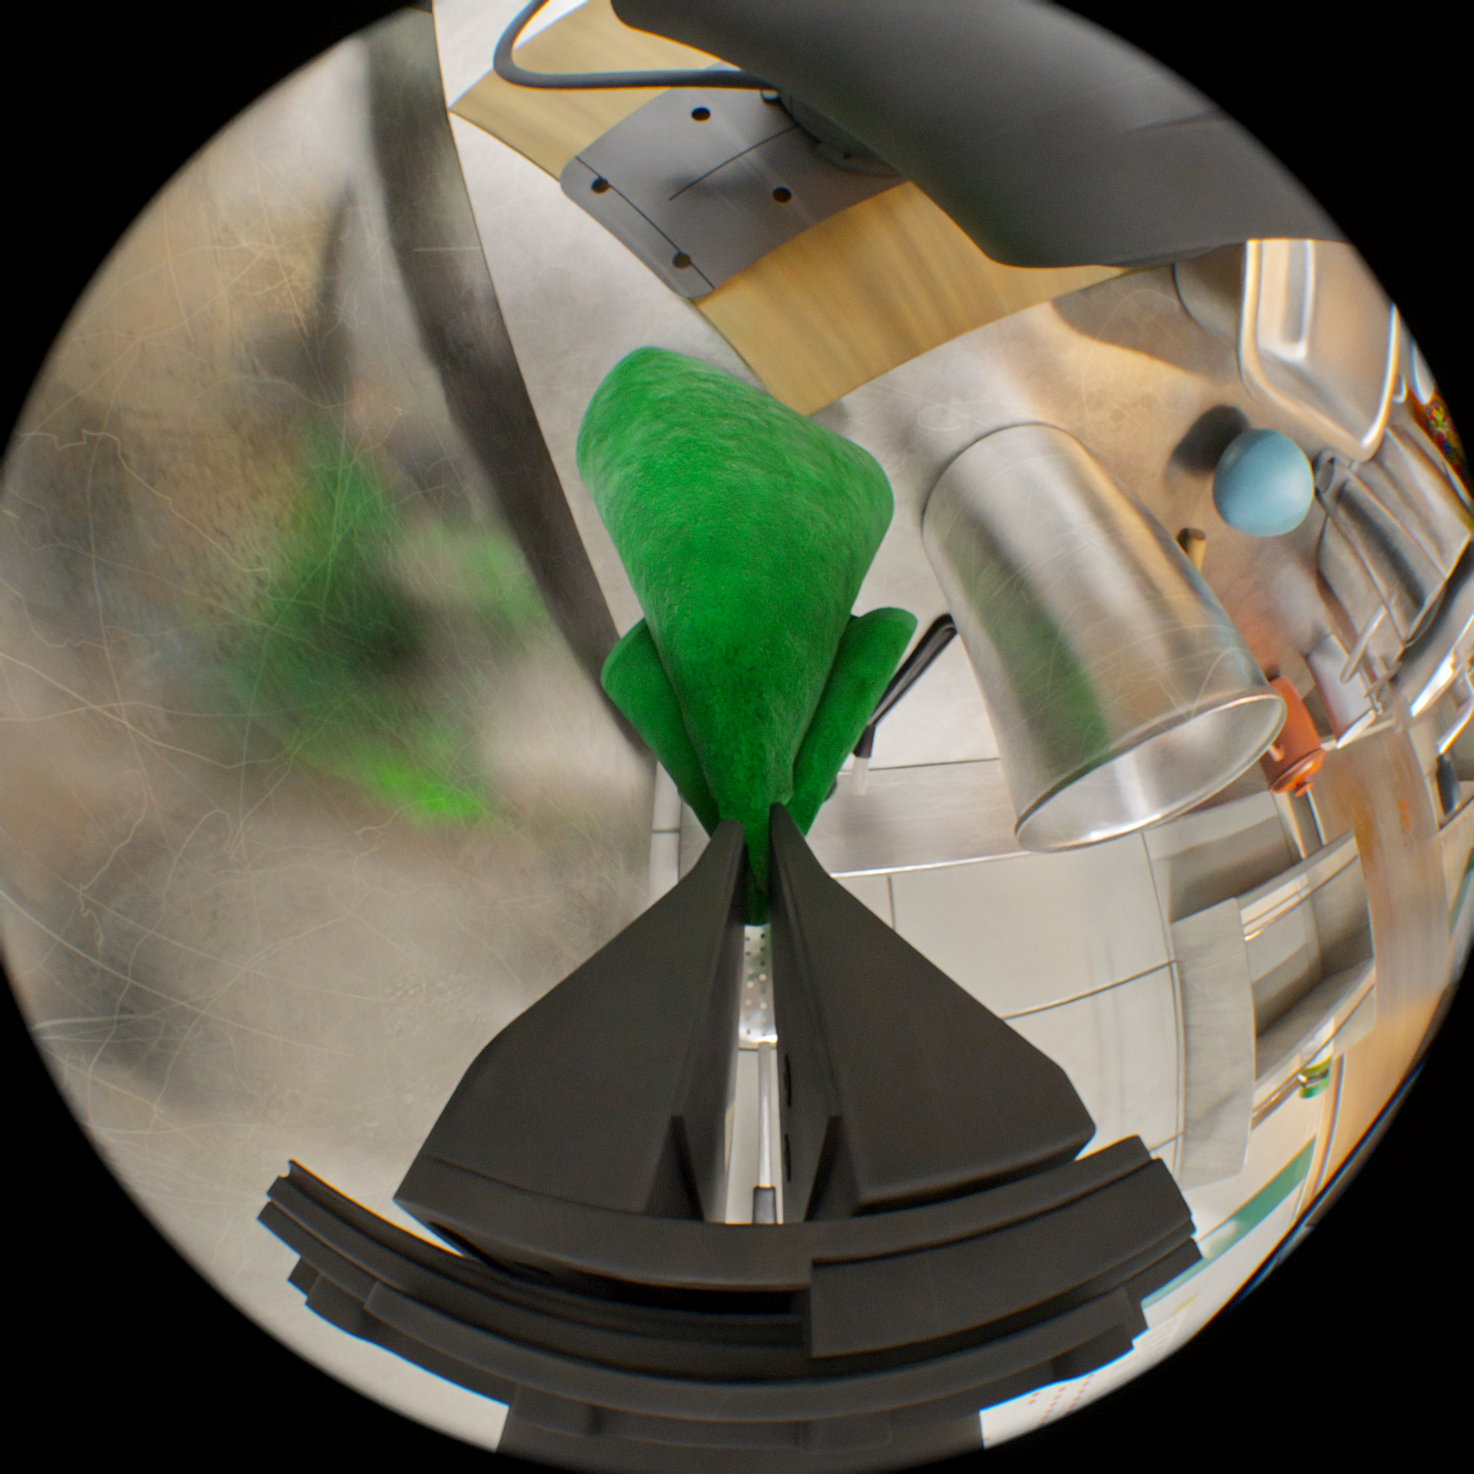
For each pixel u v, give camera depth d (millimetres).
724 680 93
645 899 369
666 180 81
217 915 51
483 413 161
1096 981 311
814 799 105
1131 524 118
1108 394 141
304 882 79
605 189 86
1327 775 326
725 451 116
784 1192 51
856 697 113
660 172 79
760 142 70
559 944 213
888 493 162
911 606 267
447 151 71
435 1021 114
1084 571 121
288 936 70
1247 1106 120
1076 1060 274
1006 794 406
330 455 86
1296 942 238
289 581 79
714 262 108
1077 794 180
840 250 108
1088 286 97
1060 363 136
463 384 142
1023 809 135
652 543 109
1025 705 136
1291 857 299
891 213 93
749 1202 251
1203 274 58
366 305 79
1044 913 360
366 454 100
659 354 139
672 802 471
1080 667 115
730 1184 263
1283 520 112
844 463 139
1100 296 104
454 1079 112
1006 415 164
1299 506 100
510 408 182
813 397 158
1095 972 316
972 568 169
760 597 100
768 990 315
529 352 145
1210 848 346
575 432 179
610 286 126
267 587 72
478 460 162
